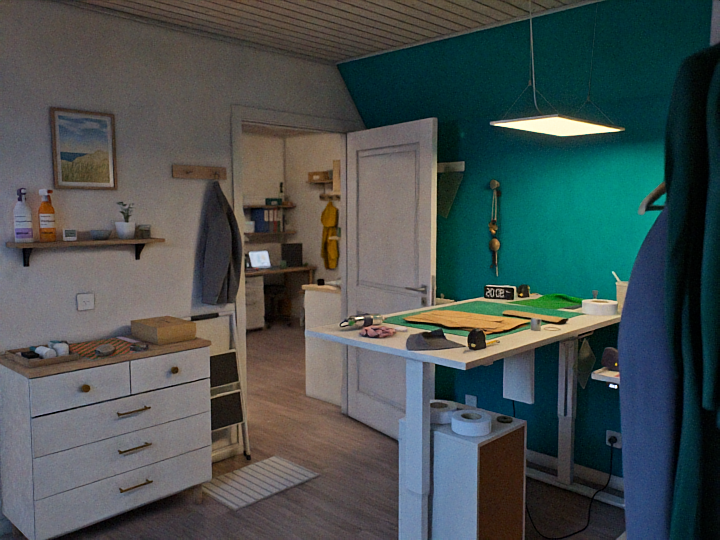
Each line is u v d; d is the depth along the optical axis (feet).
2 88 9.372
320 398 16.361
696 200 3.251
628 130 10.697
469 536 7.900
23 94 9.573
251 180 27.222
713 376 3.116
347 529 9.817
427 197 12.188
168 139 11.278
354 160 14.233
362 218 14.110
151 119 11.028
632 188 10.713
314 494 11.002
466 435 7.992
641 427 3.551
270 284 27.086
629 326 3.555
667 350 3.436
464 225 13.146
